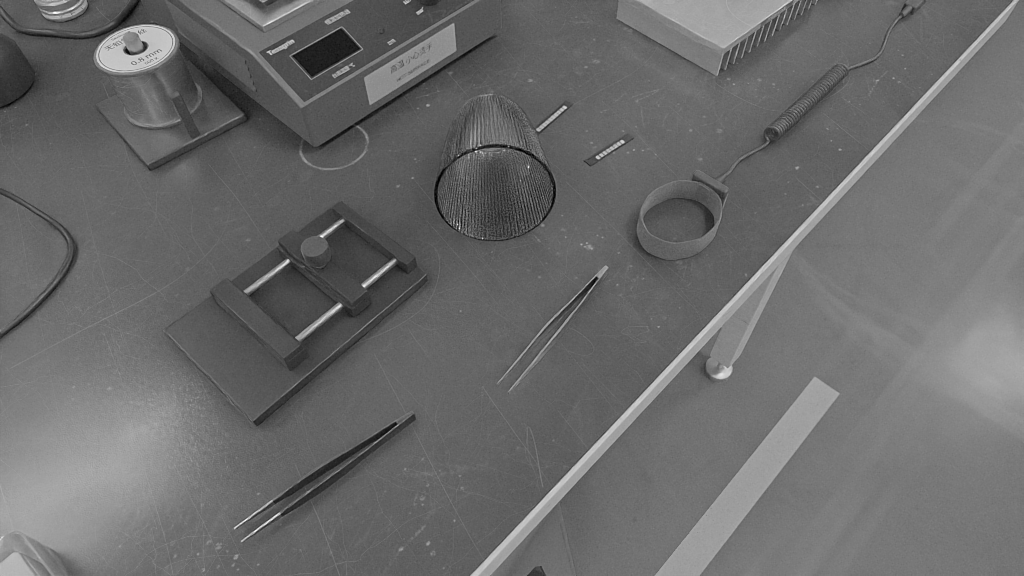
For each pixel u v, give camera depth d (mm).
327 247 471
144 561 402
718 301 500
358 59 572
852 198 1557
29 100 630
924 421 1255
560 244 531
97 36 682
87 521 416
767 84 632
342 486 426
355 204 555
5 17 681
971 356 1328
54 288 510
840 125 601
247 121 611
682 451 1227
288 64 554
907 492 1182
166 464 435
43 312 500
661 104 619
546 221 544
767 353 1336
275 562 401
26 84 630
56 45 674
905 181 1584
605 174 571
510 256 525
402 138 597
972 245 1479
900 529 1148
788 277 1436
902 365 1319
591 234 536
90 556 404
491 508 418
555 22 688
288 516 416
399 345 482
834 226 1512
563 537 824
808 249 1477
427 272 517
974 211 1532
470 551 404
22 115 618
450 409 454
